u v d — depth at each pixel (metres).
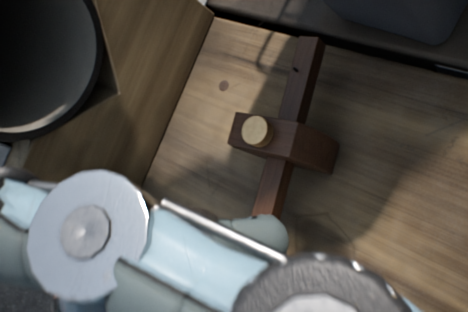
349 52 0.346
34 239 0.066
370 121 0.326
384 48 0.334
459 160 0.291
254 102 0.381
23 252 0.067
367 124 0.327
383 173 0.314
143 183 0.427
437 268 0.286
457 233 0.284
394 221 0.304
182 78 0.417
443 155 0.297
